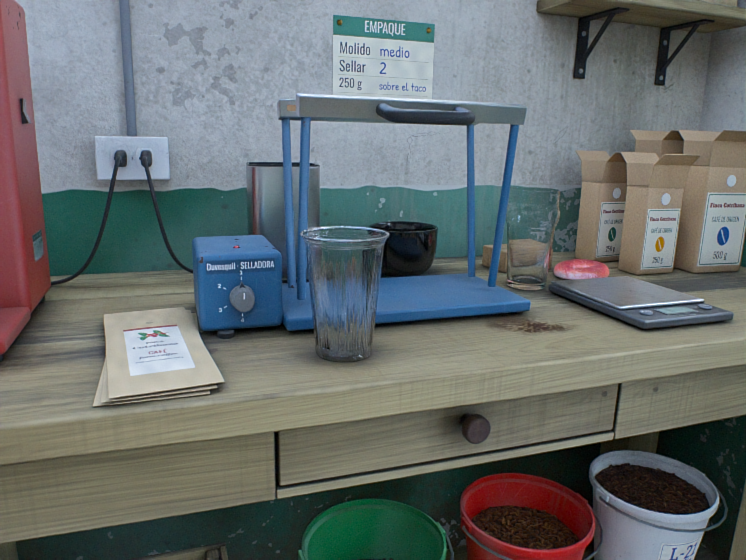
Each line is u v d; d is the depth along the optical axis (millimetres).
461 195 1216
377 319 741
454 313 775
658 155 1250
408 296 817
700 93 1356
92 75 950
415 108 712
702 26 1243
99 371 589
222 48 1005
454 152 1189
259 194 894
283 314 727
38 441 487
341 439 663
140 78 974
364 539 1037
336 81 1079
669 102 1333
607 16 1165
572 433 773
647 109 1318
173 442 525
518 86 1201
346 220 1148
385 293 830
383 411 588
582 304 878
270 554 1263
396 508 1030
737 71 1274
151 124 996
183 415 523
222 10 991
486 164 1218
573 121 1262
